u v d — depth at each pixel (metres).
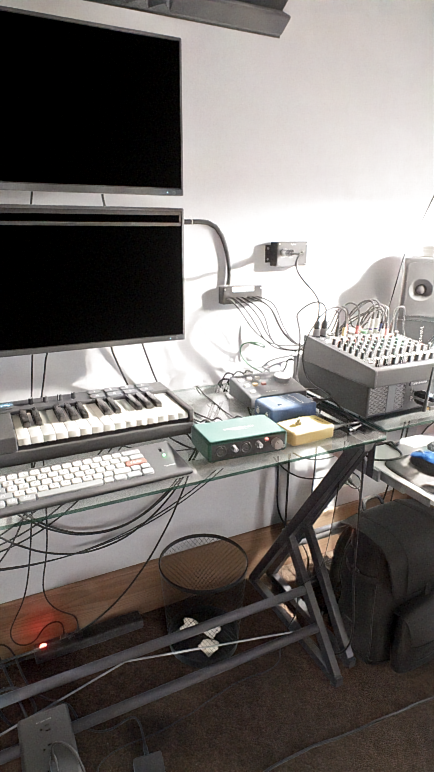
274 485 1.708
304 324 1.569
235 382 1.315
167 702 1.302
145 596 1.585
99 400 1.117
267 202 1.392
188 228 1.312
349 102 1.416
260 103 1.302
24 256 1.062
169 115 1.111
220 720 1.256
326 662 1.360
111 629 1.496
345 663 1.403
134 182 1.119
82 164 1.061
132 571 1.535
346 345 1.228
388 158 1.530
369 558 1.325
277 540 1.516
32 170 1.023
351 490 1.889
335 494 1.368
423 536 1.332
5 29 0.936
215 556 1.667
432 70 1.509
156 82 1.079
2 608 1.373
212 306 1.408
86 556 1.460
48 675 1.378
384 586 1.321
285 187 1.403
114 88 1.046
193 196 1.293
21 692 1.089
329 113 1.398
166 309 1.239
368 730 1.233
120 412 1.072
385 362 1.144
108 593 1.519
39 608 1.428
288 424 1.080
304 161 1.406
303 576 1.419
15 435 0.943
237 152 1.312
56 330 1.136
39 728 0.985
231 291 1.388
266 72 1.285
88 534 1.395
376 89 1.442
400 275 1.688
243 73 1.260
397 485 1.178
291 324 1.547
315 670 1.399
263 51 1.266
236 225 1.370
